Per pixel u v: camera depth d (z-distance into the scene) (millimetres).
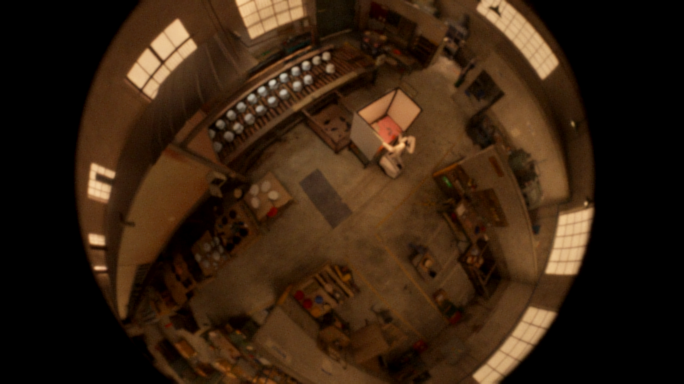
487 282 3001
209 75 1439
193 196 2662
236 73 1450
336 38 5691
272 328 1720
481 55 4209
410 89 4923
